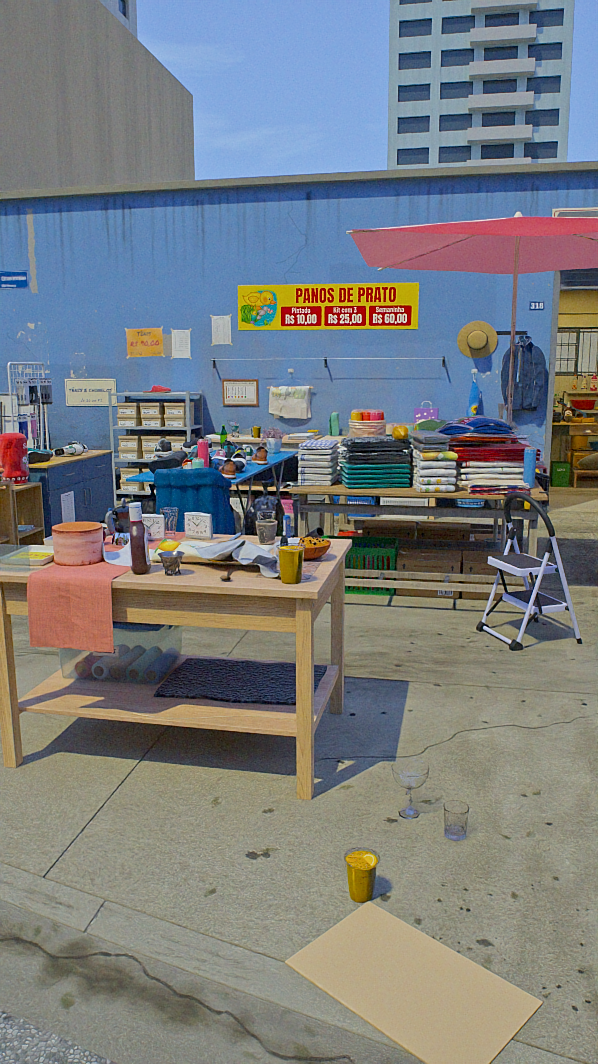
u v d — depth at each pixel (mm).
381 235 4494
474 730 3181
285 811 2597
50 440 9135
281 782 2783
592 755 2965
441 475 4612
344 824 2521
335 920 2074
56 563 2832
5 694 2825
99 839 2439
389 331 8137
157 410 8349
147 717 2796
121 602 2675
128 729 3198
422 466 4598
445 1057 1638
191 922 2066
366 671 3816
